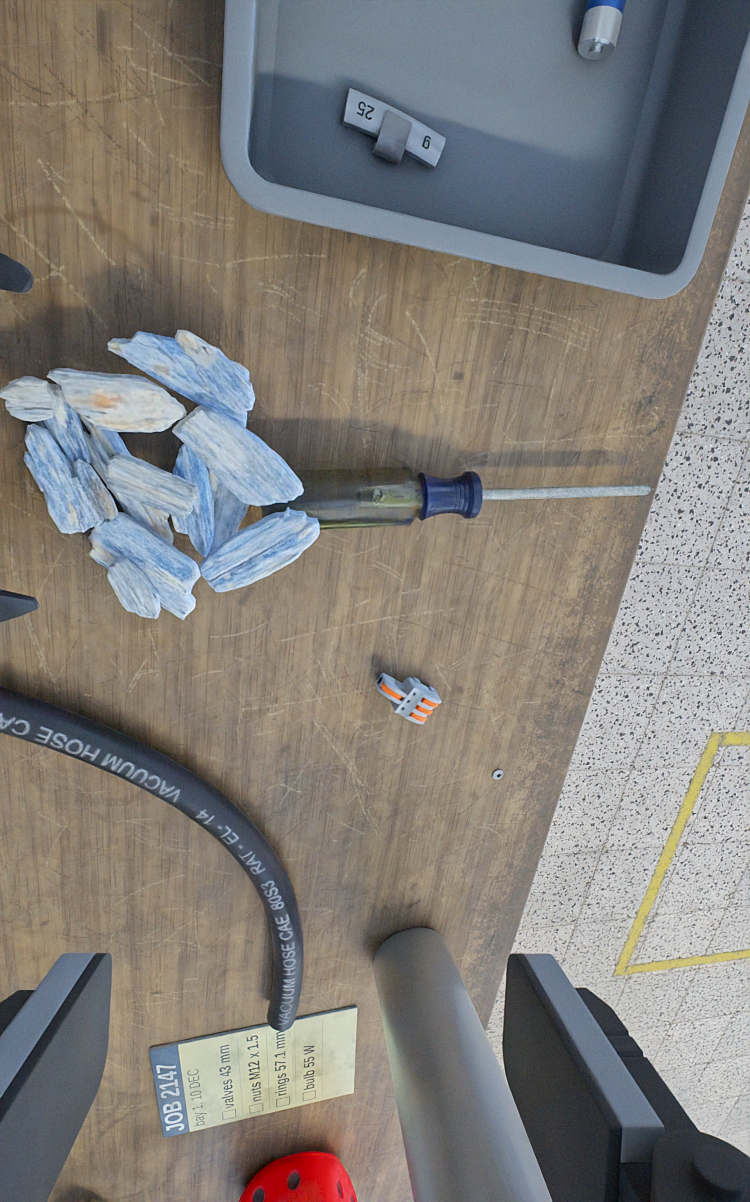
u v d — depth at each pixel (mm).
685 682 1609
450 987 388
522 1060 95
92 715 312
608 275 237
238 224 244
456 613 339
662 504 1374
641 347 303
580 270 233
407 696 334
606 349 299
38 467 245
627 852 1830
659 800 1771
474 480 287
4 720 280
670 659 1565
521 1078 95
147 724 321
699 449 1341
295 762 353
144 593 271
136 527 264
